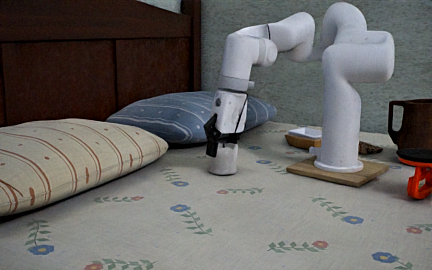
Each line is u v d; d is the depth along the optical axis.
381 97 1.865
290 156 1.452
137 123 1.560
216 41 2.176
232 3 2.106
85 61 1.635
